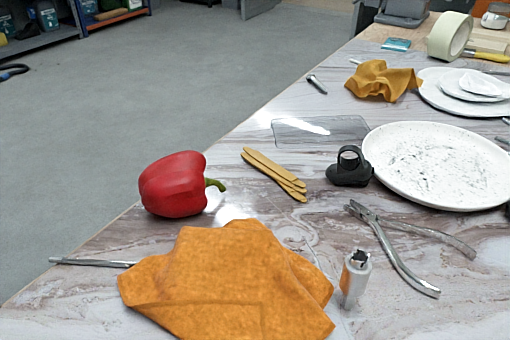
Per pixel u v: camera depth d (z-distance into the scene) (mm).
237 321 352
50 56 3317
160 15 4307
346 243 448
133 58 3275
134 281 395
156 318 354
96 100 2654
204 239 410
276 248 398
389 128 622
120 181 1942
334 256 432
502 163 551
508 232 461
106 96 2702
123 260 428
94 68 3103
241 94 2723
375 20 1138
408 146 594
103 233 460
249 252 394
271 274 384
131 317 372
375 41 1009
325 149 603
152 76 2975
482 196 501
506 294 393
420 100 735
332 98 742
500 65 878
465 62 886
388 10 1143
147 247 443
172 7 4575
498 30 1080
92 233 1657
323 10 4446
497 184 521
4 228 1681
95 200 1827
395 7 1128
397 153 579
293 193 512
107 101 2641
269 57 3286
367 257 338
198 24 4037
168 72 3036
